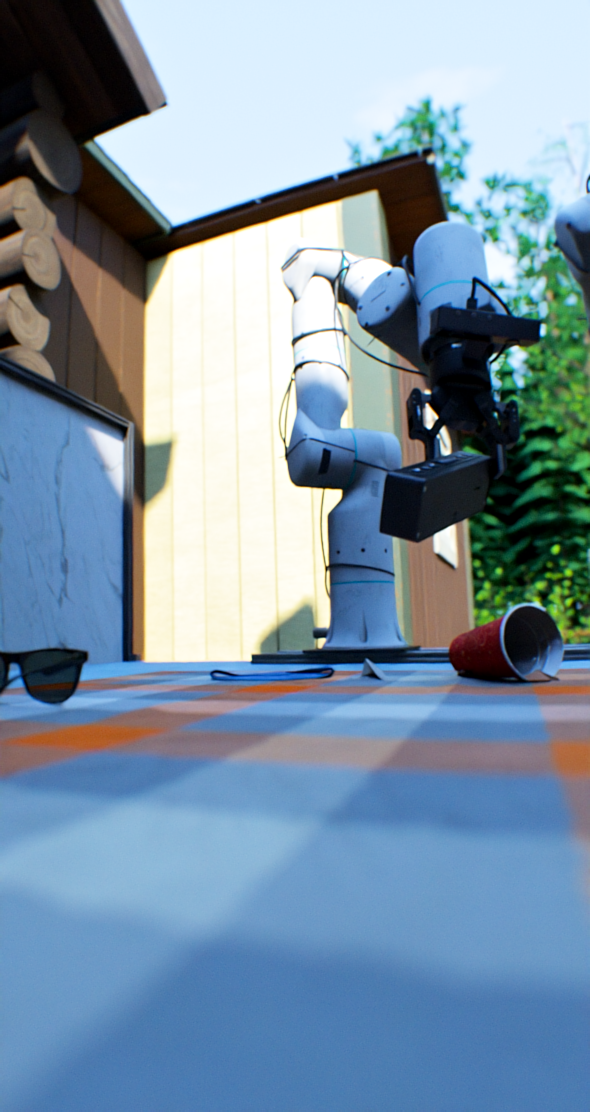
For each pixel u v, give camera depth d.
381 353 1.841
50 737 0.332
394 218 2.135
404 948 0.099
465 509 0.669
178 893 0.125
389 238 2.149
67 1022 0.078
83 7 1.241
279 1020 0.079
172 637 2.068
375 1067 0.068
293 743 0.299
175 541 2.099
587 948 0.093
